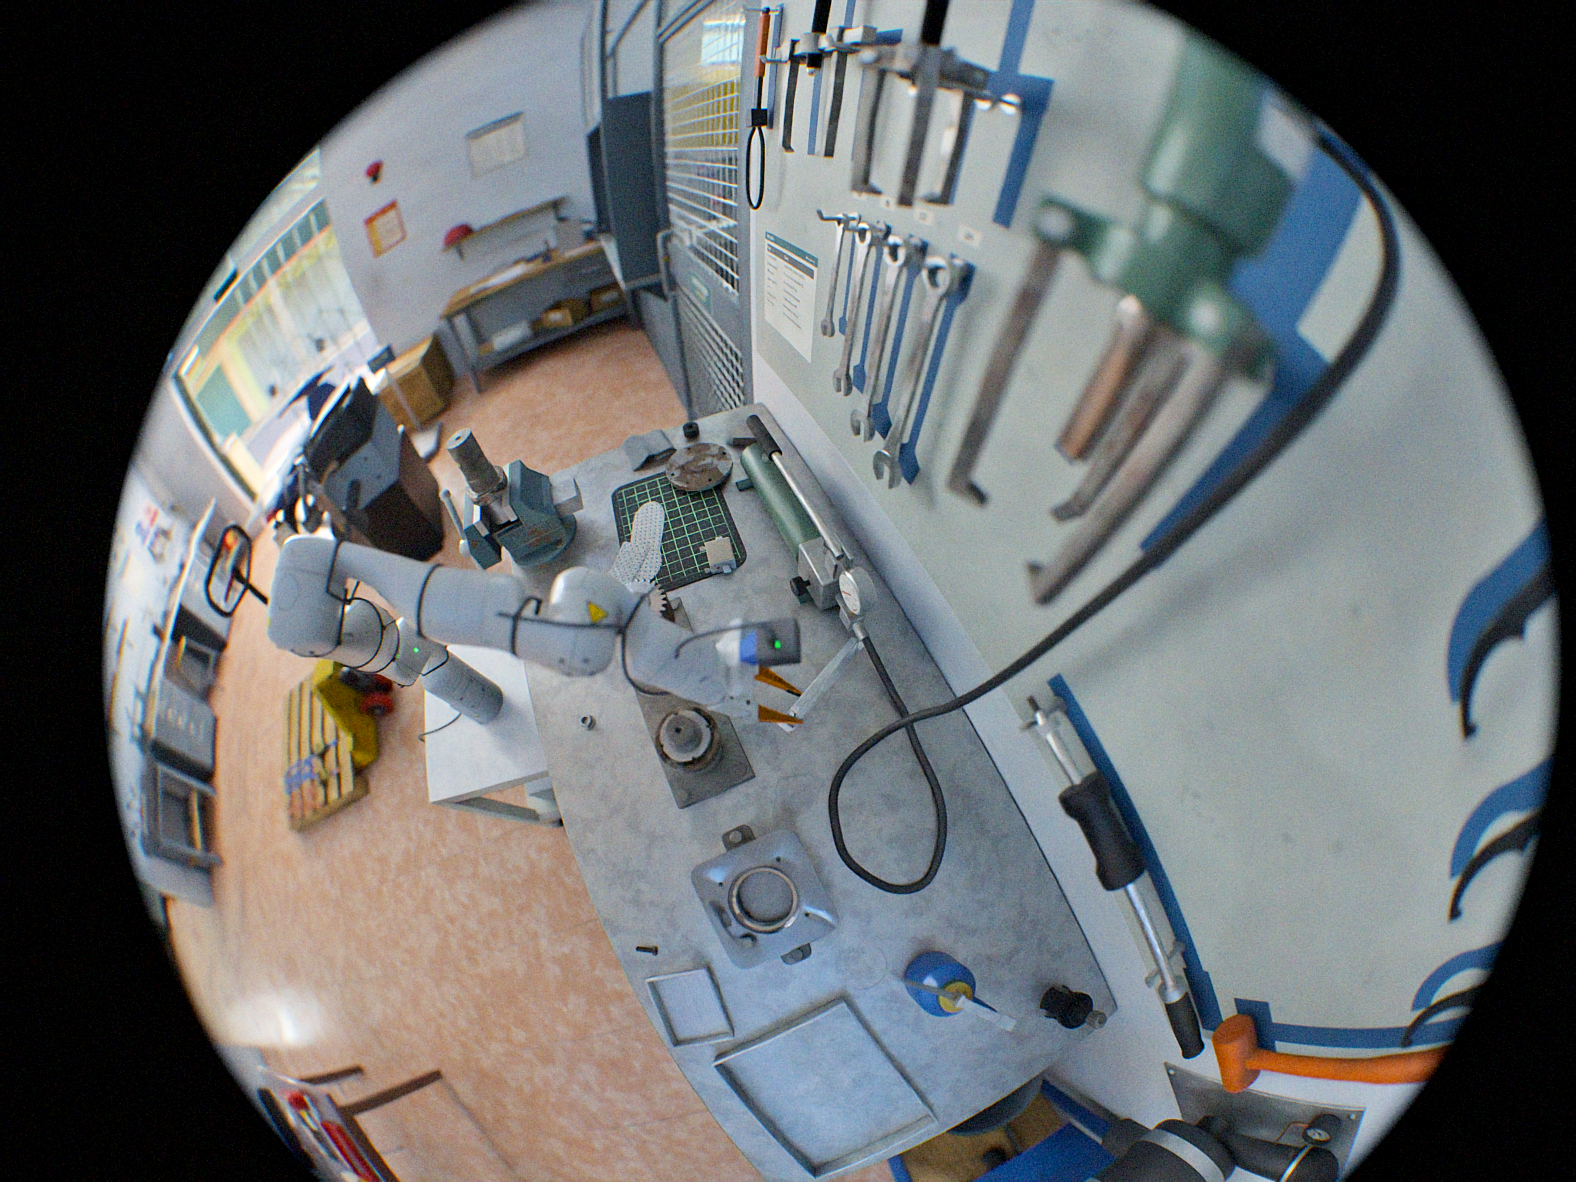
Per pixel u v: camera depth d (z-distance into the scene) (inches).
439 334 78.79
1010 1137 32.03
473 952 42.69
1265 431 6.05
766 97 11.33
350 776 45.01
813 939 19.73
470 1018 37.69
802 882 20.88
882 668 26.79
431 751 29.60
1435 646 3.03
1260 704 8.73
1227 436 7.11
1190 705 11.30
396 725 54.20
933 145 8.30
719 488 33.24
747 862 21.04
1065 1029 19.59
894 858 23.88
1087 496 10.27
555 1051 38.80
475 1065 33.88
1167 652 11.65
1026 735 22.47
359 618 12.96
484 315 84.54
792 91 8.82
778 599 29.79
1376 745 5.03
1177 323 3.91
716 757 24.04
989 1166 28.58
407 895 43.53
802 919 20.11
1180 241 3.06
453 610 11.48
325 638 8.94
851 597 24.92
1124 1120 13.44
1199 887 12.14
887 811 24.94
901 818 24.83
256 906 27.34
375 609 14.26
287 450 87.71
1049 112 4.48
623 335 102.59
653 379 92.24
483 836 50.28
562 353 98.78
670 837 23.25
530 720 32.04
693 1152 34.56
